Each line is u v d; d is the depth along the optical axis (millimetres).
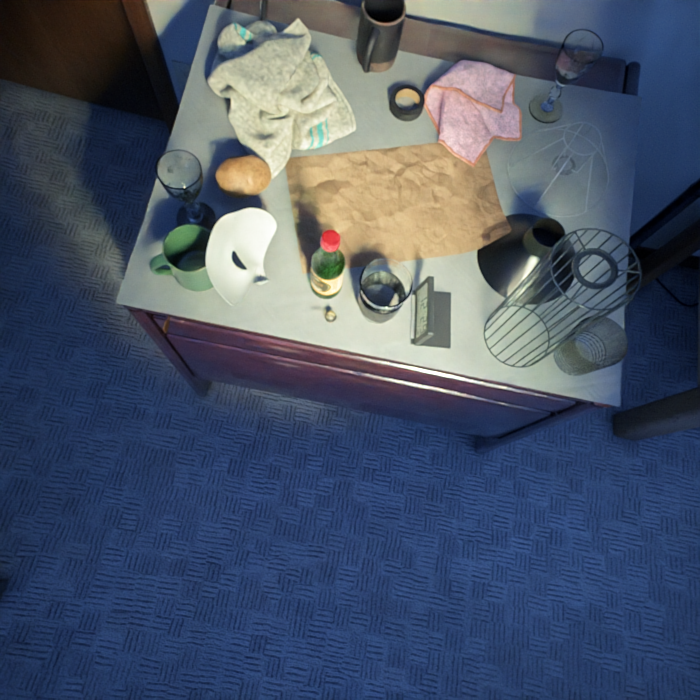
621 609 1654
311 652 1554
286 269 1044
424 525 1671
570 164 1160
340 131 1121
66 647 1516
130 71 1792
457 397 1222
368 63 1112
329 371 1218
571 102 1204
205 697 1507
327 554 1626
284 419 1726
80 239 1841
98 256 1830
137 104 1928
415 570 1633
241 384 1506
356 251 1066
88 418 1682
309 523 1645
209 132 1114
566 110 1197
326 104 1121
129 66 1773
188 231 973
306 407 1743
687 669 1627
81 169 1913
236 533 1622
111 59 1764
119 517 1611
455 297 1056
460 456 1738
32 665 1501
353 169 1116
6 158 1900
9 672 1494
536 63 1227
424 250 1078
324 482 1682
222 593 1576
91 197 1887
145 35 1457
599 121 1195
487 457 1745
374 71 1180
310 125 1104
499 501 1709
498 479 1728
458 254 1083
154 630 1540
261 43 1134
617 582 1673
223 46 1149
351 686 1540
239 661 1535
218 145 1107
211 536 1615
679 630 1652
